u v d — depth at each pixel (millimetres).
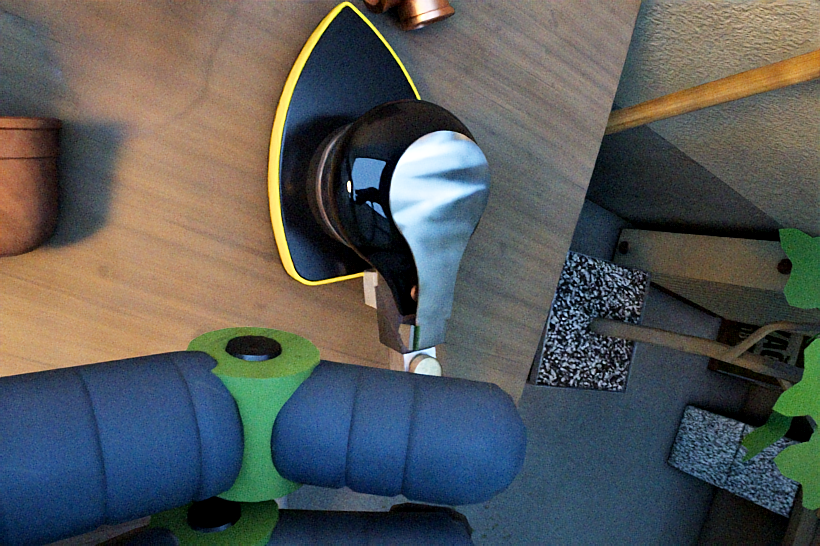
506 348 376
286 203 287
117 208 265
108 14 252
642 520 1759
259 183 294
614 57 391
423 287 253
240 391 60
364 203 240
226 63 279
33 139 215
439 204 241
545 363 1042
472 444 61
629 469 1695
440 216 243
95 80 254
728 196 1103
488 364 371
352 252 306
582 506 1622
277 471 64
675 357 1728
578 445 1581
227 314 294
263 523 64
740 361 831
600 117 391
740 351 817
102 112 257
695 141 919
